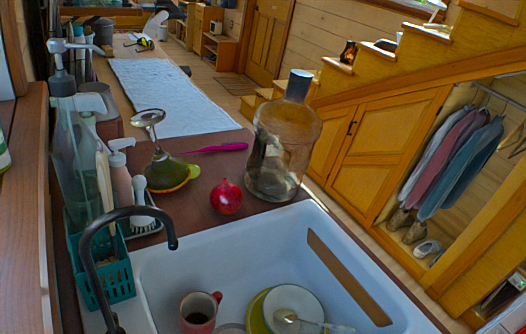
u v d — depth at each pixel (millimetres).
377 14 2215
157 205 646
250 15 3838
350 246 632
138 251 530
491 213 1290
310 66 2991
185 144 866
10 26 387
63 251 507
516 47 1046
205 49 4510
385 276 578
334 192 2219
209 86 3721
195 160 809
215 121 1092
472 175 1669
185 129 1002
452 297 1524
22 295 207
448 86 1367
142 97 1154
